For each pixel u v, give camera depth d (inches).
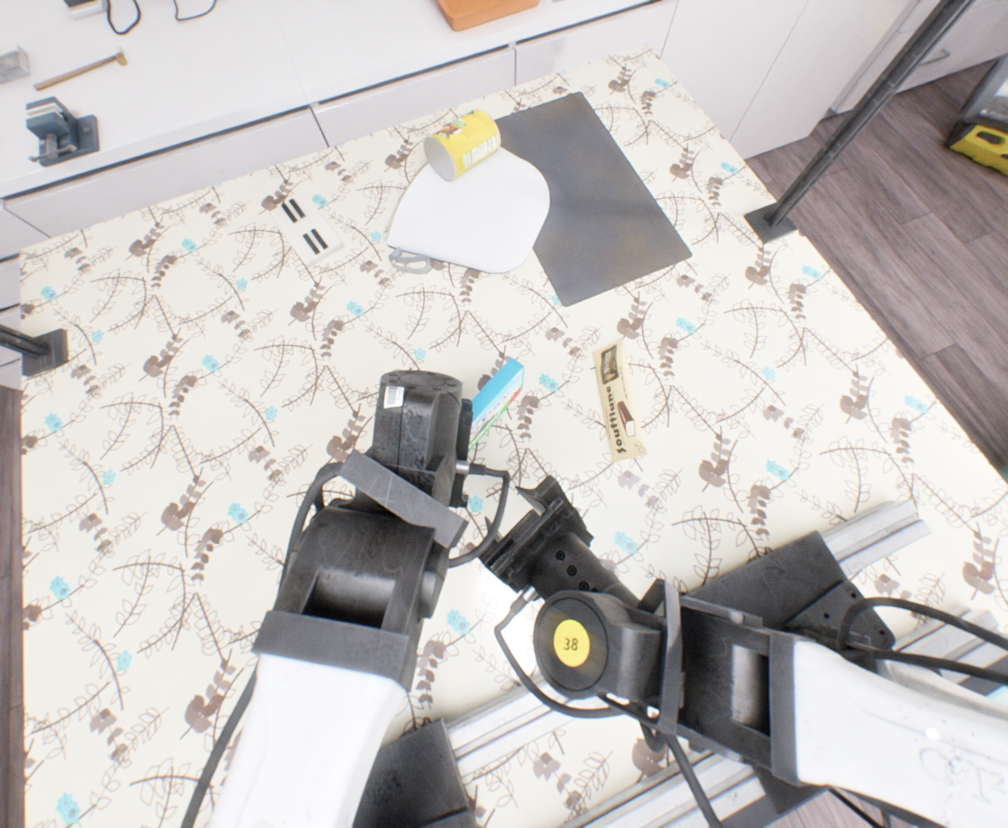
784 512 24.40
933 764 8.98
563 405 26.94
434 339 28.78
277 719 7.87
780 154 77.42
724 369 27.50
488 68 41.37
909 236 70.63
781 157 77.17
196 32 39.79
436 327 29.09
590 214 31.92
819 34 54.21
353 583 9.51
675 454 25.70
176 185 39.64
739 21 47.82
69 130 33.82
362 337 28.97
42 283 31.18
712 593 21.50
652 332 28.53
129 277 31.16
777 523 24.21
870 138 78.18
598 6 40.09
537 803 20.21
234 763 7.57
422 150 34.70
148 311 30.12
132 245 32.15
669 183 32.86
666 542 24.02
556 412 26.80
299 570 9.56
